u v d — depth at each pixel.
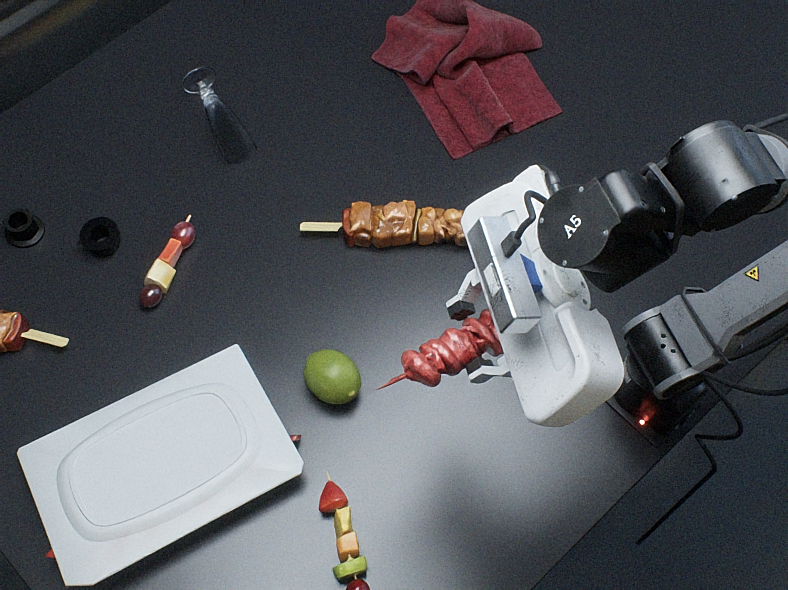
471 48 1.348
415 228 1.273
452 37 1.366
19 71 1.509
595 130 1.365
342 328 1.245
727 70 1.404
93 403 1.206
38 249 1.293
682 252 1.288
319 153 1.352
